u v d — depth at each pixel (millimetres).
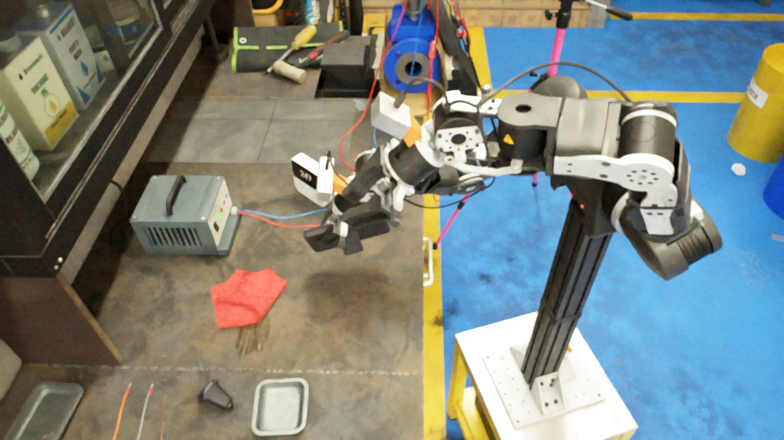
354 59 1572
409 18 1539
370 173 766
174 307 1106
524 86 3137
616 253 2278
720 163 2667
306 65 1700
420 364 1016
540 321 1216
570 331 1180
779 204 2393
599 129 596
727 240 2324
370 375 1001
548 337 1176
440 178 1037
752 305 2096
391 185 707
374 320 1082
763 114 2525
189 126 1520
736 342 1986
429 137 705
